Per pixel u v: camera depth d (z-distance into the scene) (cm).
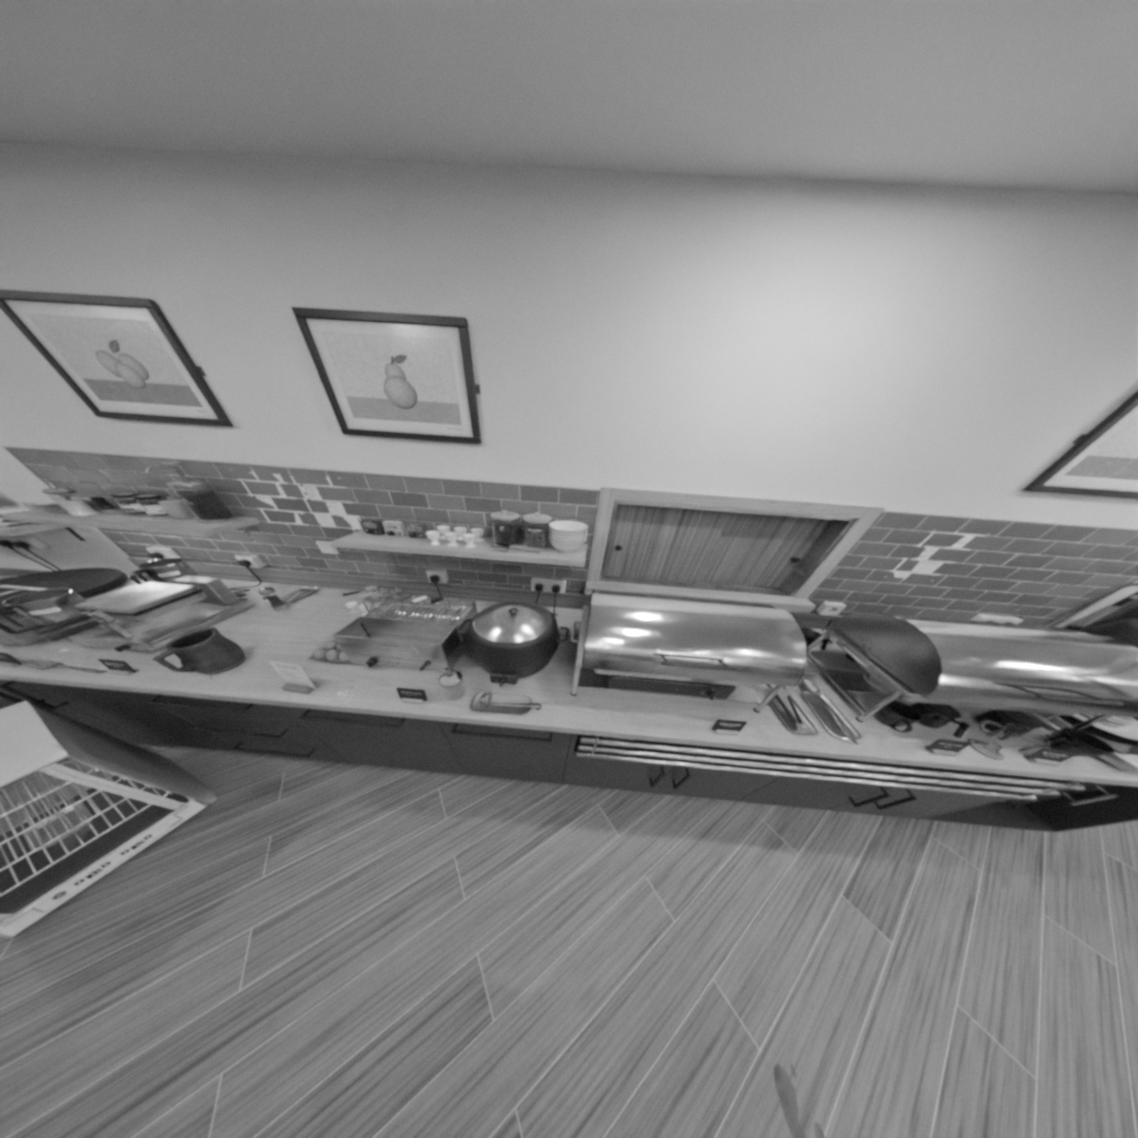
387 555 135.0
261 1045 76.2
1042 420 84.1
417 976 87.3
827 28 39.0
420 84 48.5
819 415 87.3
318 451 105.6
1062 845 128.8
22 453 114.1
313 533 129.7
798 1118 72.1
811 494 102.9
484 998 84.7
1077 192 59.0
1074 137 49.5
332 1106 69.9
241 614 126.0
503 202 65.2
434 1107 70.6
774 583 139.6
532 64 44.9
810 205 62.4
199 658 90.3
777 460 96.4
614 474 103.3
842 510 104.8
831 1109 73.4
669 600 88.7
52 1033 75.9
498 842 117.3
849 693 101.0
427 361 84.6
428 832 118.8
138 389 95.2
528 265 71.3
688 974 90.8
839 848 122.7
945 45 39.8
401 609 109.6
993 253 64.9
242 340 85.4
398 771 139.3
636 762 106.3
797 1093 74.9
